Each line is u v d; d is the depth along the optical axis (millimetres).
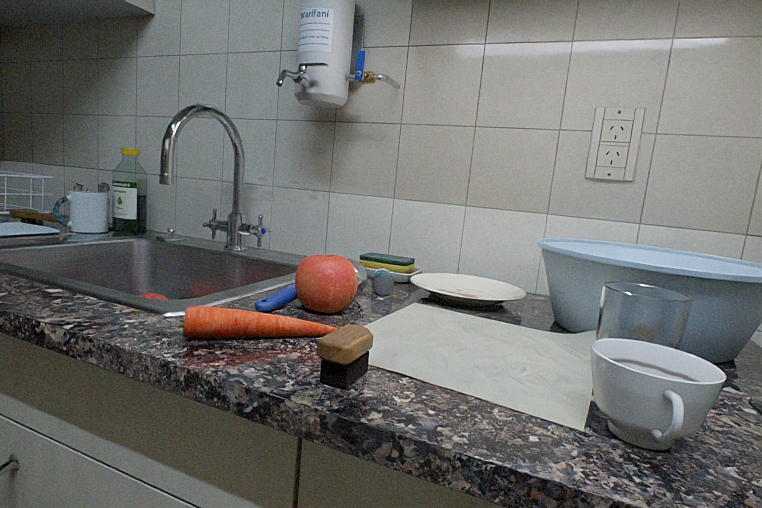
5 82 1408
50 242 898
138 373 424
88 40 1242
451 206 893
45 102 1342
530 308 731
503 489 296
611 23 751
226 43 1061
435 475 314
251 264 951
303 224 1032
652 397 307
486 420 351
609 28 753
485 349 512
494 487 298
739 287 475
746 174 701
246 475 437
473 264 888
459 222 890
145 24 1154
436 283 810
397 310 647
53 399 550
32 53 1341
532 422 354
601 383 338
